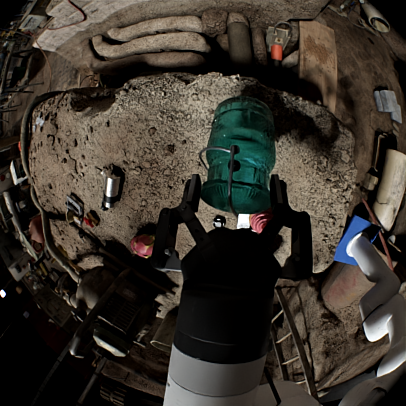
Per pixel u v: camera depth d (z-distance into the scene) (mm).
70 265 525
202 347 73
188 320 89
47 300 2684
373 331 153
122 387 1157
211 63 829
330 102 543
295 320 1402
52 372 1176
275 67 660
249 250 115
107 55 656
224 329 77
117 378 1128
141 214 492
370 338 151
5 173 1324
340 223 301
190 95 317
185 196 167
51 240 553
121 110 326
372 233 413
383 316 150
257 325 79
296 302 1532
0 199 1311
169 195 440
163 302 698
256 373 64
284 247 419
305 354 877
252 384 59
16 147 2054
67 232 685
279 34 462
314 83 529
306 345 991
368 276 311
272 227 122
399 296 136
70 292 492
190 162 386
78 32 466
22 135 430
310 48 431
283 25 391
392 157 568
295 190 350
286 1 209
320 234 338
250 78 272
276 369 1301
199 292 96
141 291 578
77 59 772
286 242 411
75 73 1152
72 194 553
